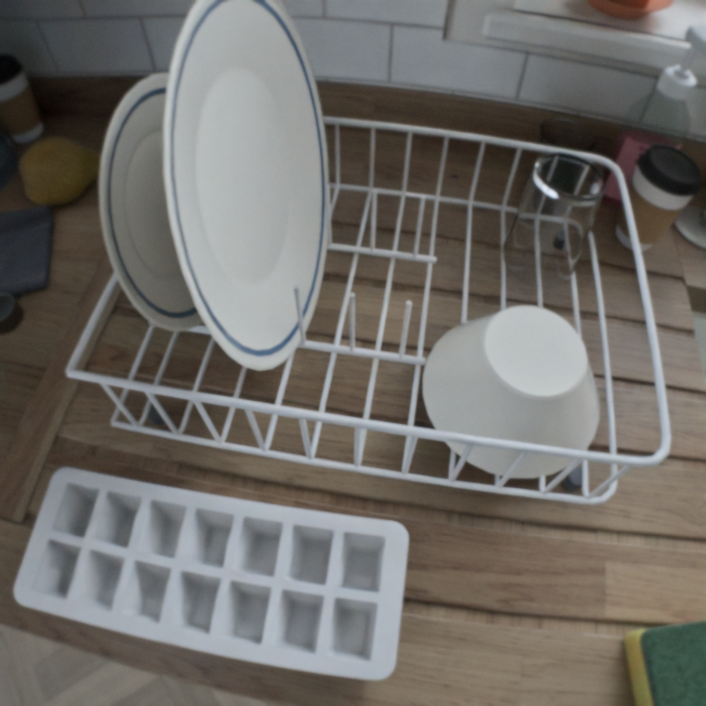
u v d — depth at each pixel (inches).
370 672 11.97
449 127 23.98
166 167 9.27
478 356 14.66
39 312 19.17
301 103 16.60
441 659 13.19
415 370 17.02
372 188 21.36
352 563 14.53
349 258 20.47
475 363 14.72
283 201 16.68
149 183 14.54
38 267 20.17
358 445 13.62
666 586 14.00
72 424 16.72
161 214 15.29
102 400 17.21
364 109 23.94
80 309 19.23
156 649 13.20
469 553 14.72
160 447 16.37
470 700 12.60
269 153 15.35
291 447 16.44
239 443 16.49
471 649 13.31
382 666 12.05
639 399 17.30
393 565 13.38
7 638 43.38
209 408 17.11
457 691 12.74
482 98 22.63
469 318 19.02
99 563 13.84
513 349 14.52
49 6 21.17
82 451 16.40
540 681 12.80
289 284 16.91
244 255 14.23
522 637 13.44
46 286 19.76
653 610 13.65
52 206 22.38
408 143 19.16
